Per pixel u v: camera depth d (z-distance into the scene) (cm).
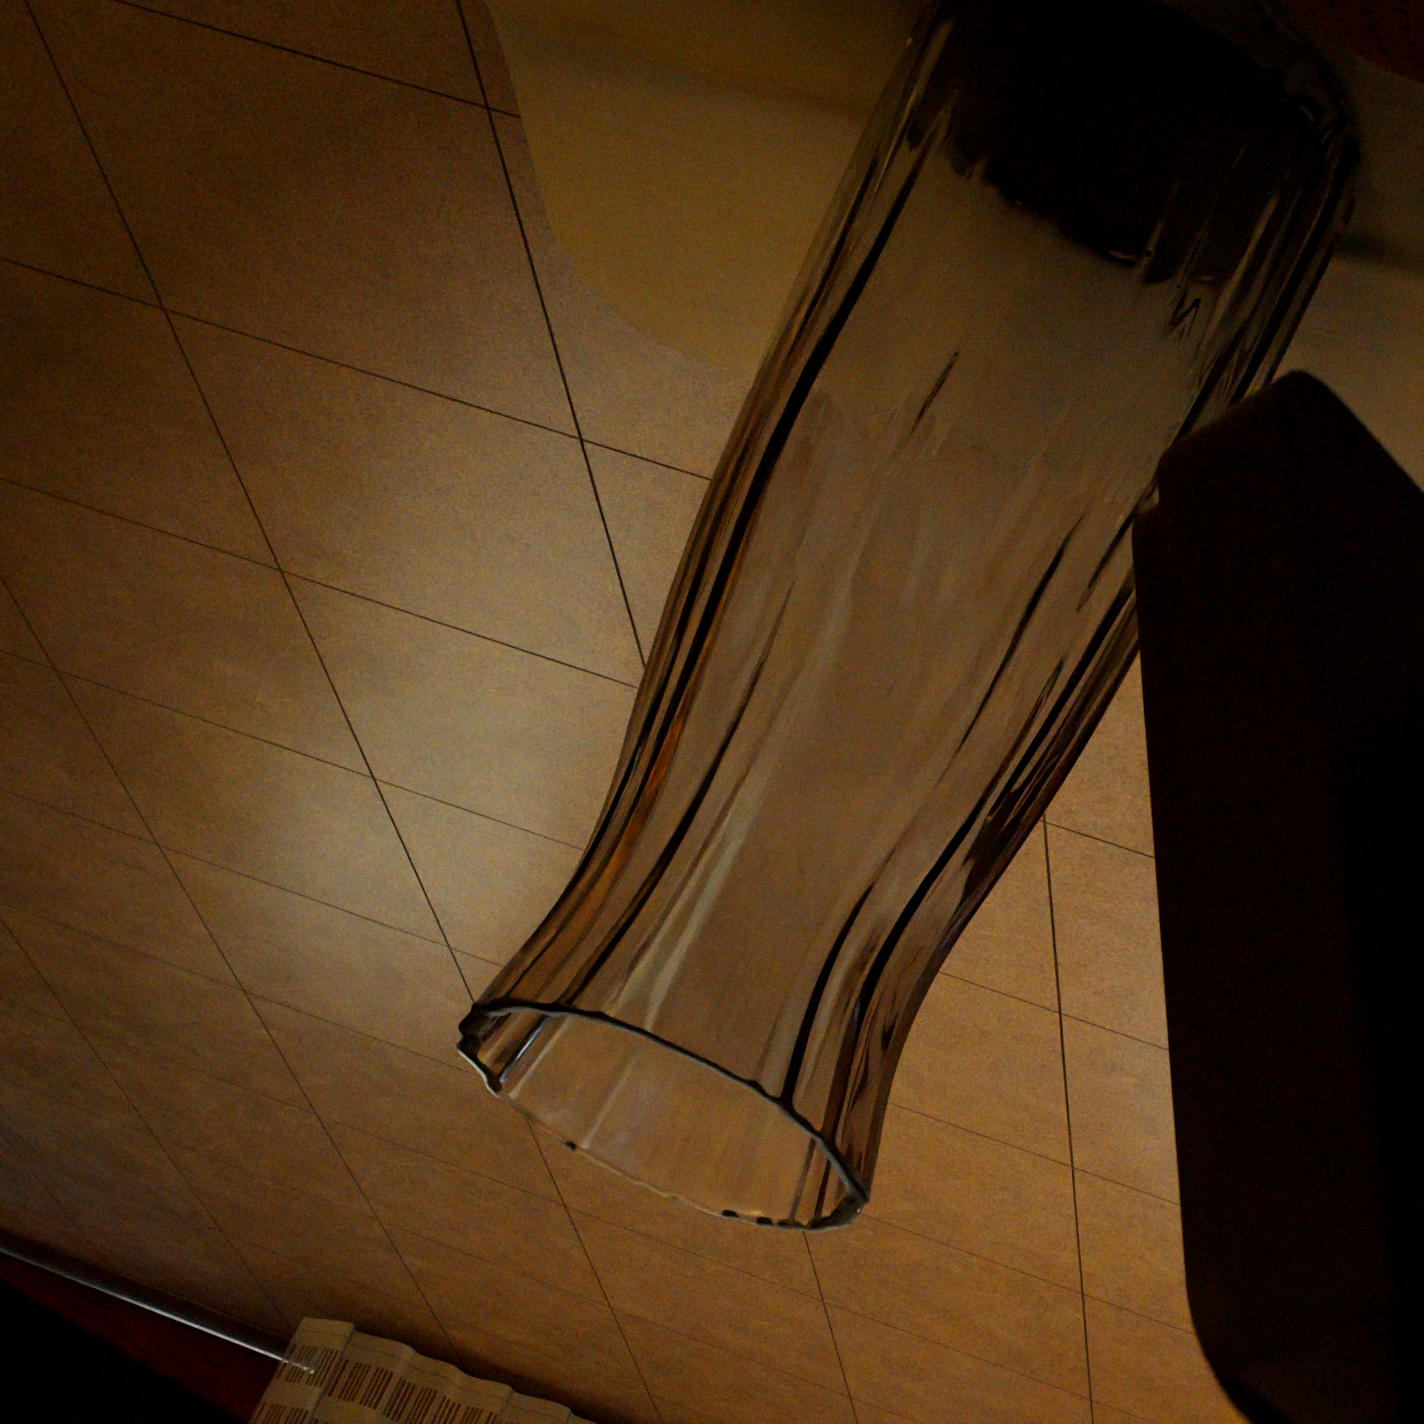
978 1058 297.1
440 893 313.8
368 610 265.2
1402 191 56.0
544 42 61.7
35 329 245.3
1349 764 9.7
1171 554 10.6
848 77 59.1
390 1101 377.5
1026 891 262.8
